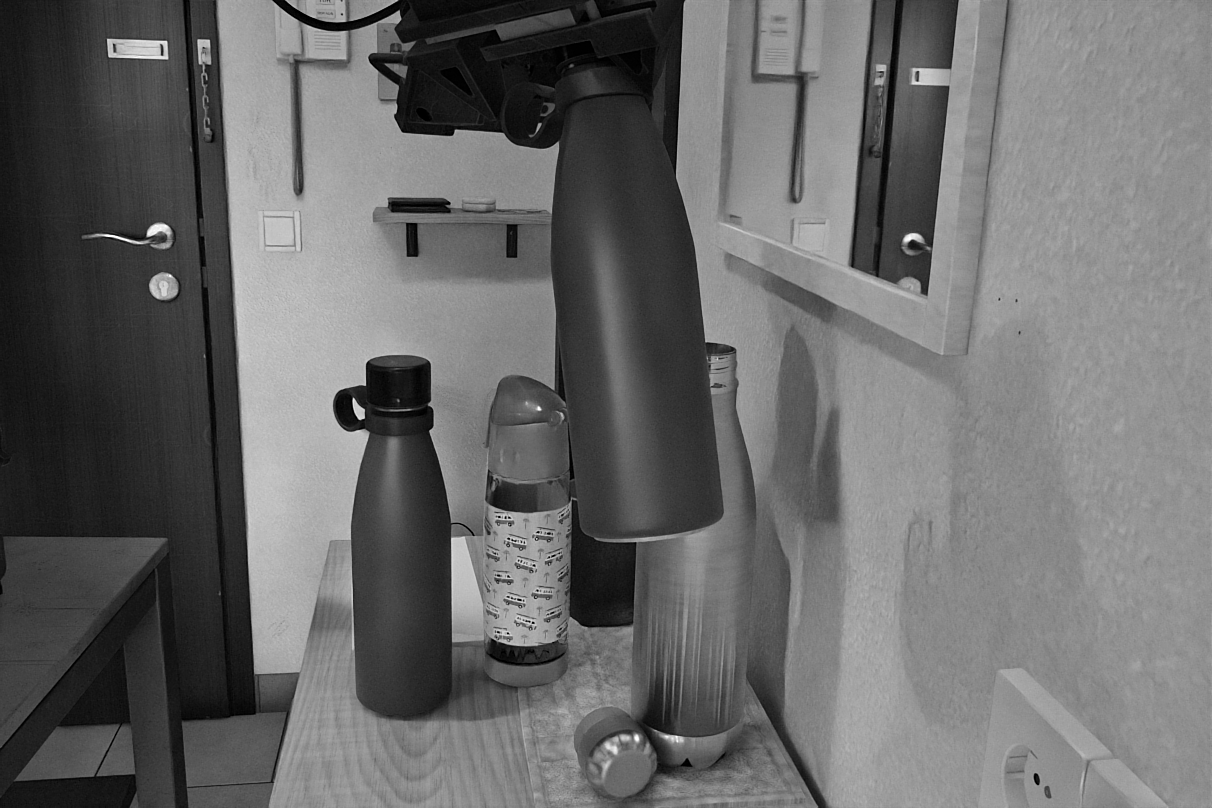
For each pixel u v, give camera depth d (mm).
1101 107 424
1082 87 436
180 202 2079
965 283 521
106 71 2001
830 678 721
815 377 743
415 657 787
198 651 2314
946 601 556
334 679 852
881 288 598
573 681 850
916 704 592
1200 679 372
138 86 2016
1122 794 397
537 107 659
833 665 715
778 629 829
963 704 539
